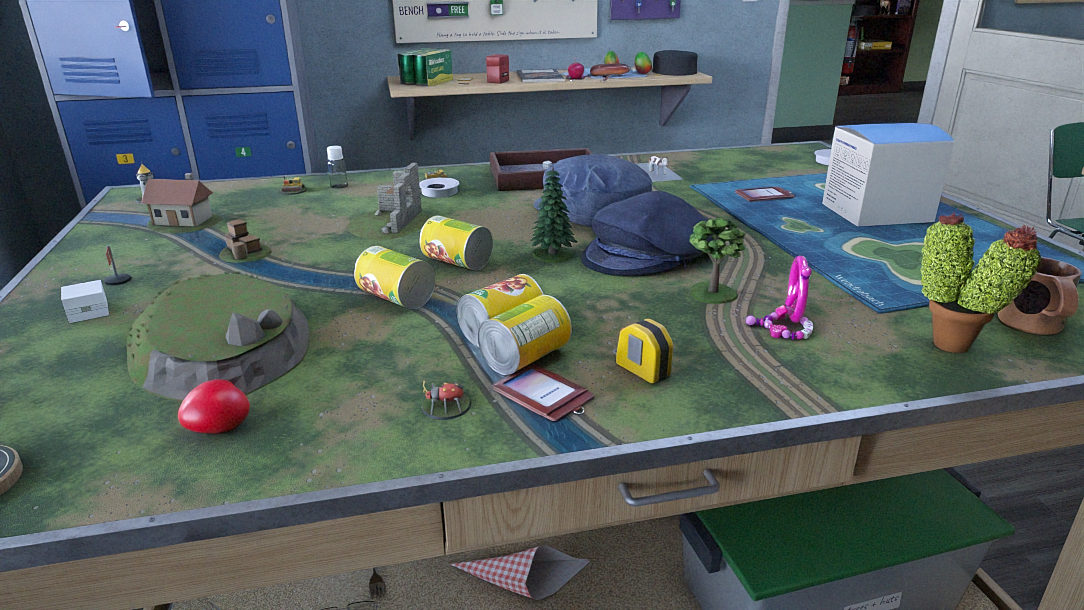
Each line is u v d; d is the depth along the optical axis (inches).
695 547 51.56
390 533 33.85
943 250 37.93
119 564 31.18
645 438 32.90
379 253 44.67
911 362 38.81
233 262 51.05
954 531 50.95
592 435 33.11
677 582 59.61
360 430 33.47
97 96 97.86
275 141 105.54
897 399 35.68
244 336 36.95
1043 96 127.74
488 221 58.48
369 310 44.37
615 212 49.98
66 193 118.49
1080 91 121.52
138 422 34.05
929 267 38.72
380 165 128.23
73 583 31.06
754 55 135.43
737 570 47.93
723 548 49.60
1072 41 121.52
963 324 38.40
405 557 34.68
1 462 30.42
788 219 58.53
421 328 42.30
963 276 38.13
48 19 92.11
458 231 48.60
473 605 57.57
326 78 120.10
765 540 50.20
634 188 55.56
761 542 50.04
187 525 28.29
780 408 35.00
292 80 102.54
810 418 34.18
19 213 114.58
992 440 40.89
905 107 274.74
